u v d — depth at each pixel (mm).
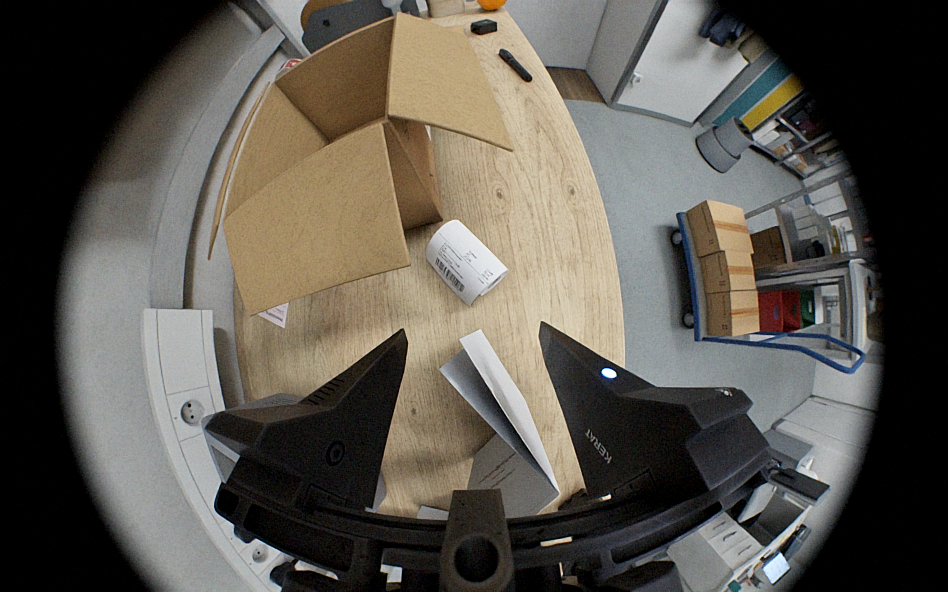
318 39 183
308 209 108
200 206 194
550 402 230
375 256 121
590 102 969
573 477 229
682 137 873
